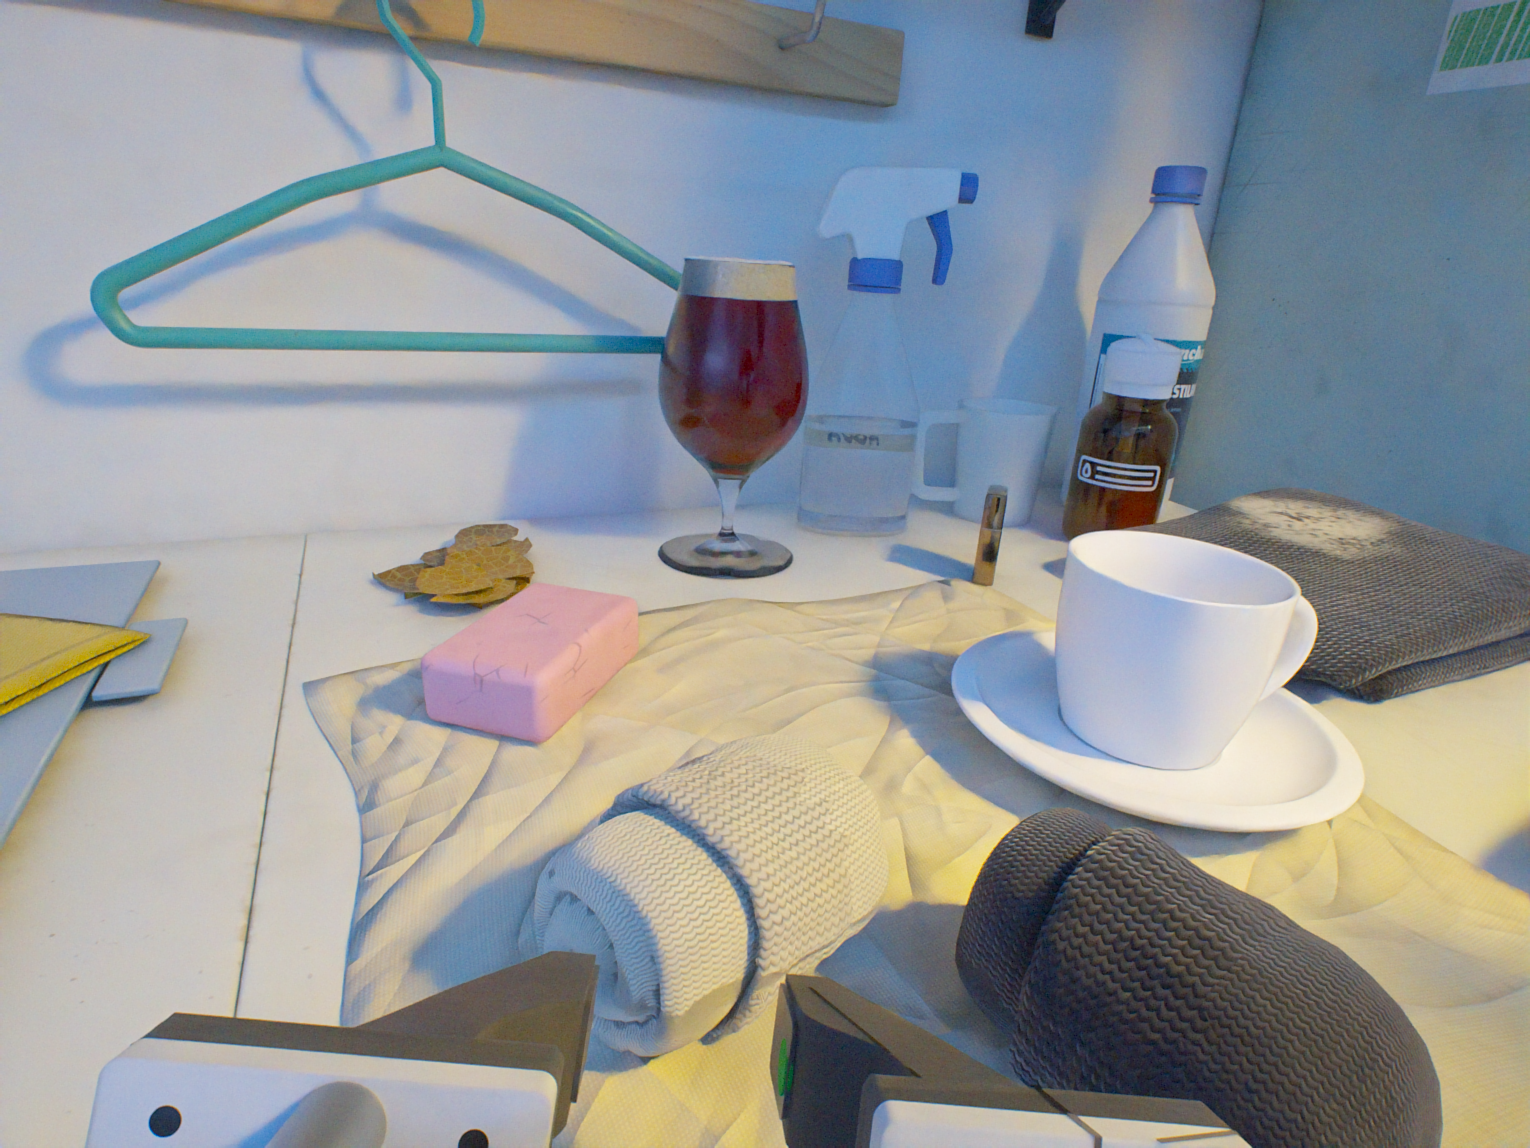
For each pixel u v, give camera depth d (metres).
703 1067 0.206
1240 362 0.744
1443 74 0.587
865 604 0.482
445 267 0.524
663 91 0.540
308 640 0.401
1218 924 0.181
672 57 0.519
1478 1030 0.230
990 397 0.725
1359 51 0.635
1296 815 0.286
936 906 0.262
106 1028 0.206
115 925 0.236
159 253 0.421
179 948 0.230
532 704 0.319
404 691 0.361
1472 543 0.492
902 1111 0.092
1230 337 0.750
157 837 0.269
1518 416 0.567
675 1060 0.207
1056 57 0.643
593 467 0.604
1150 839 0.207
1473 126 0.575
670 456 0.625
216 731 0.326
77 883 0.249
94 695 0.328
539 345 0.509
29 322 0.452
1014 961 0.198
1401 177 0.617
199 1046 0.086
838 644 0.432
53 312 0.455
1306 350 0.690
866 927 0.252
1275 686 0.357
